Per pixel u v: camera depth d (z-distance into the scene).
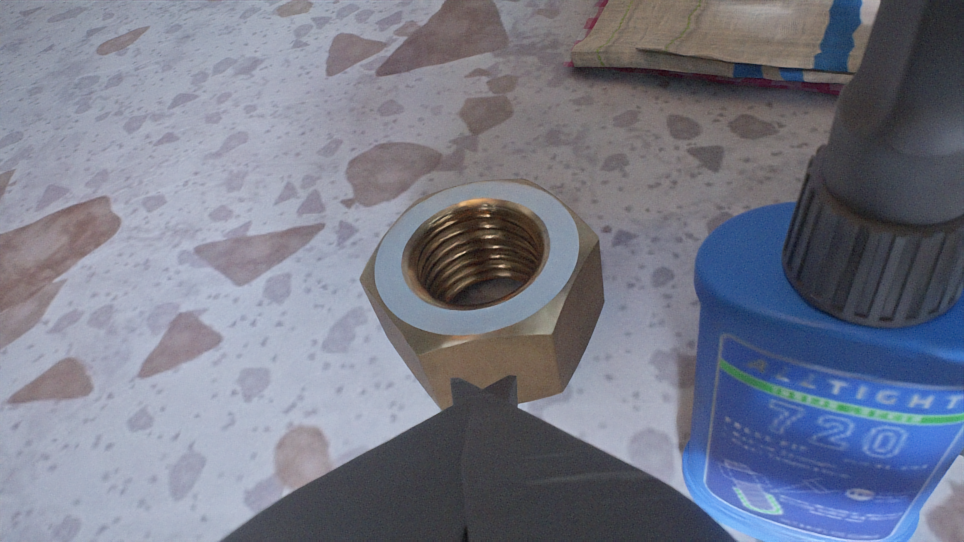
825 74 0.191
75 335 0.191
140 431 0.165
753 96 0.206
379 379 0.163
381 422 0.155
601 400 0.148
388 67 0.255
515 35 0.253
